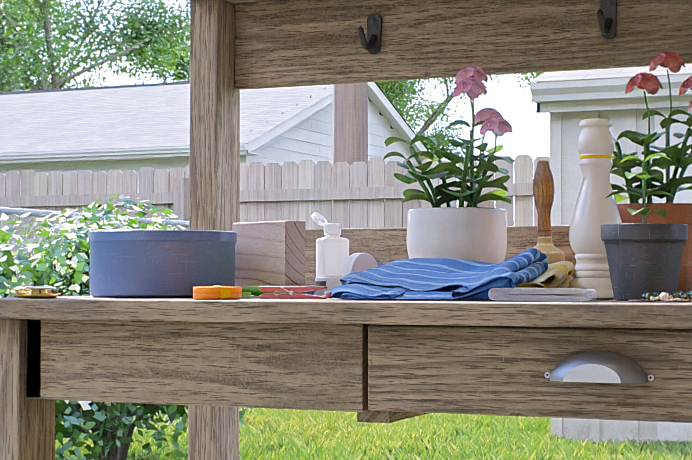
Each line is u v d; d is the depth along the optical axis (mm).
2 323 1581
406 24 1939
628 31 1820
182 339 1503
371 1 1960
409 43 1937
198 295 1477
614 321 1287
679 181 1616
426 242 1720
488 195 1732
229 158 2026
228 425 2013
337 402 1432
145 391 1519
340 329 1433
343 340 1431
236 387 1476
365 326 1430
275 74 2014
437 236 1712
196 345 1496
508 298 1388
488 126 1730
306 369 1446
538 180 1679
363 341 1425
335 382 1433
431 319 1355
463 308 1343
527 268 1498
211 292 1470
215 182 1992
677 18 1797
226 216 2015
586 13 1842
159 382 1512
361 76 1963
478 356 1374
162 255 1605
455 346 1384
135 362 1525
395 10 1946
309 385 1444
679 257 1406
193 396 1496
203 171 2000
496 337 1368
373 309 1379
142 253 1605
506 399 1362
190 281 1613
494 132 1762
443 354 1388
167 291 1604
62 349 1561
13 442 1571
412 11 1936
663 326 1270
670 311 1268
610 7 1826
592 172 1571
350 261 1685
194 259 1617
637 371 1301
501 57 1885
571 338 1339
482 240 1711
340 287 1463
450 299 1411
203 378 1492
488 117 1814
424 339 1397
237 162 2048
